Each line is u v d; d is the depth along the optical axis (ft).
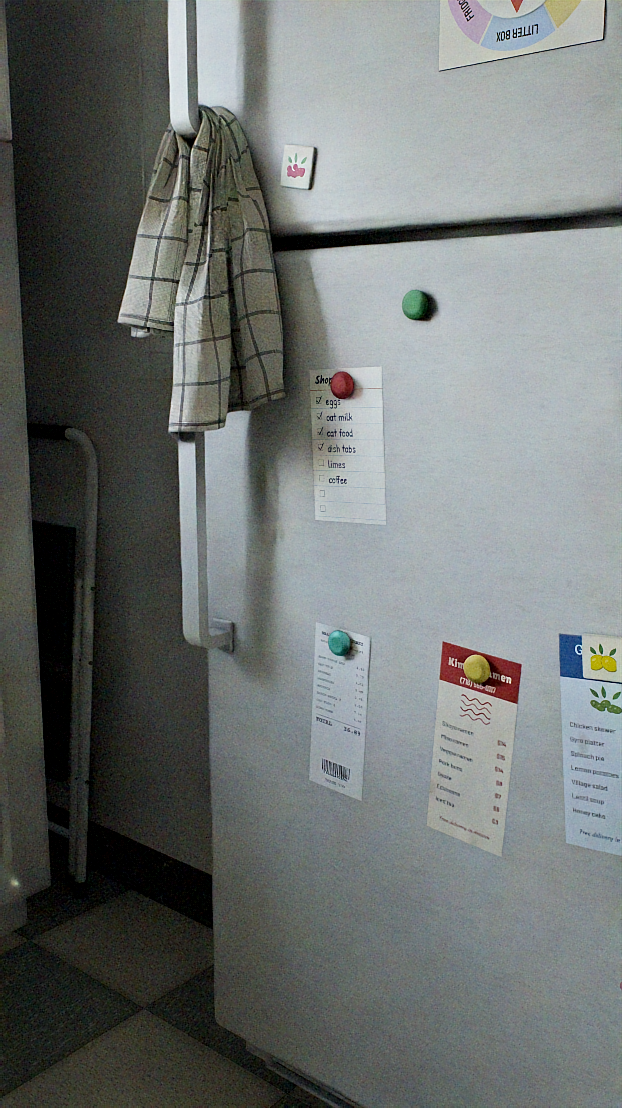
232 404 4.075
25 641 5.698
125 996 5.608
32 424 6.591
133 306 3.911
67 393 6.410
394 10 3.418
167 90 5.487
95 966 5.878
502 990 3.727
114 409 6.152
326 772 4.113
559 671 3.392
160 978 5.767
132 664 6.397
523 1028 3.693
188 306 3.820
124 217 5.854
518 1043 3.716
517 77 3.182
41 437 6.541
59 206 6.197
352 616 3.913
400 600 3.759
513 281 3.291
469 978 3.814
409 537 3.693
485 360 3.396
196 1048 5.194
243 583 4.254
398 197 3.514
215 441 4.236
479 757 3.639
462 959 3.821
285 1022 4.485
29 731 5.793
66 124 6.049
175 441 5.859
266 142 3.839
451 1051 3.919
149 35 5.511
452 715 3.686
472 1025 3.837
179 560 5.985
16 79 6.276
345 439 3.808
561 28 3.066
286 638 4.146
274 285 3.849
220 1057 5.129
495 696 3.560
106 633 6.516
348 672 3.964
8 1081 4.962
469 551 3.543
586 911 3.460
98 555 6.451
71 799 6.576
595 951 3.461
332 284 3.744
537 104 3.154
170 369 5.771
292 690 4.167
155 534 6.084
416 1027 4.013
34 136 6.248
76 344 6.286
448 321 3.462
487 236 3.369
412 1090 4.074
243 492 4.178
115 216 5.900
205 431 4.266
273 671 4.219
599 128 3.045
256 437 4.089
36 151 6.257
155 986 5.695
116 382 6.105
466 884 3.759
